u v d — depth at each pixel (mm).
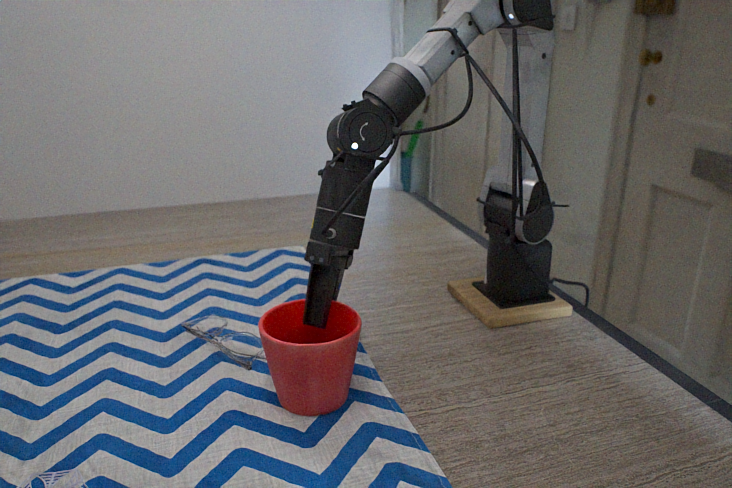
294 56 1342
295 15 1314
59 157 1262
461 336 817
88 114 1252
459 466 582
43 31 1178
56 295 931
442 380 719
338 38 1359
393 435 624
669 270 1936
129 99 1267
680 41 1791
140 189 1335
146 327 837
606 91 2103
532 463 586
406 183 3649
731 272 1703
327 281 692
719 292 1748
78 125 1253
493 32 2766
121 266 1038
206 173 1368
